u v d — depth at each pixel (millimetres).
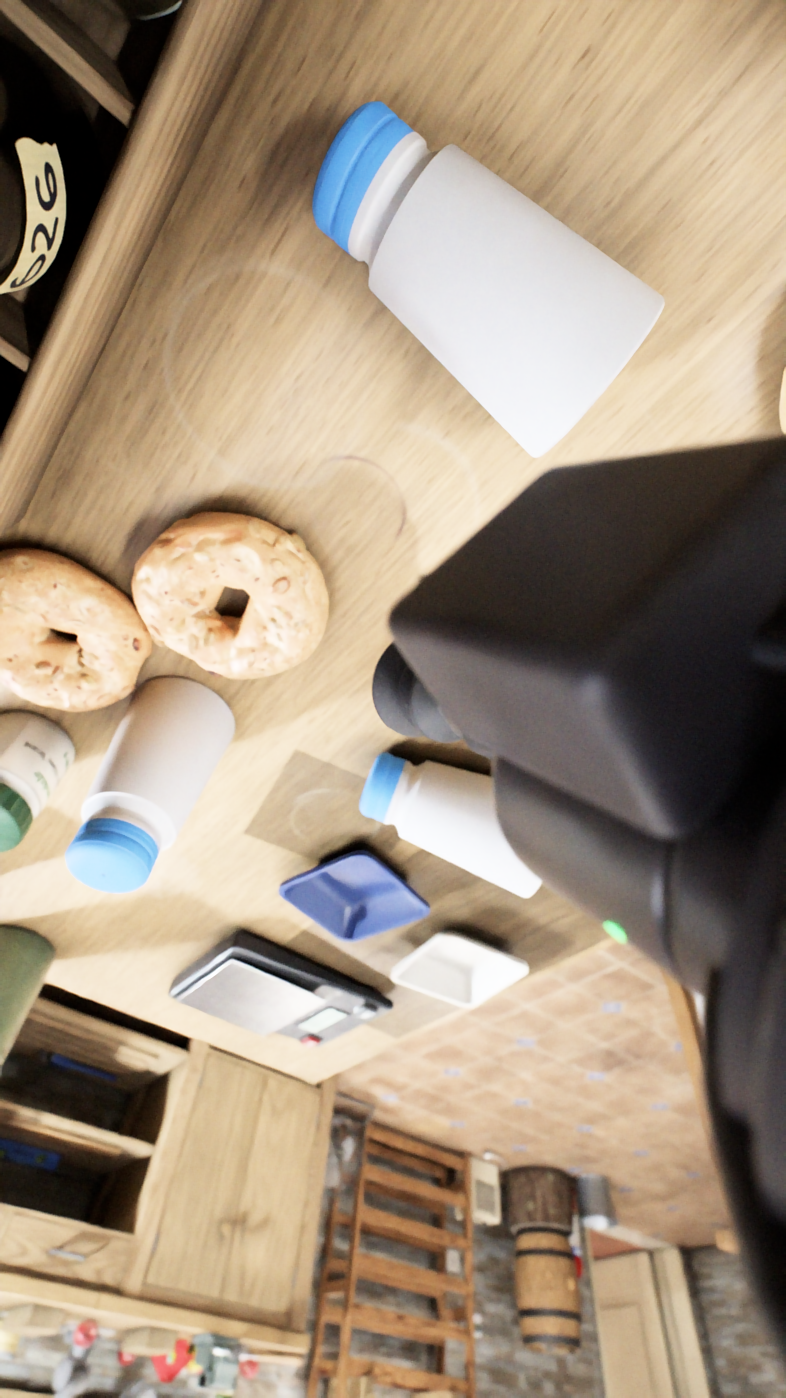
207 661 319
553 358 191
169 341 253
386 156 185
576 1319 3102
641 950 70
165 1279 2099
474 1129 3250
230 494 291
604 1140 3236
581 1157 3410
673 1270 4307
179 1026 636
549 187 217
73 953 559
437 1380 2720
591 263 188
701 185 214
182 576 284
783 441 52
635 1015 2420
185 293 243
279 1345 2176
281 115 210
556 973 2266
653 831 54
